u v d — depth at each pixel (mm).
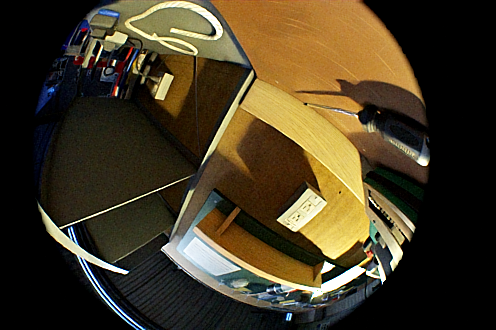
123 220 293
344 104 103
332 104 131
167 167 290
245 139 308
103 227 195
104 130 220
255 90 258
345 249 183
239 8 52
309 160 246
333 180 220
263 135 287
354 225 179
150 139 347
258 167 303
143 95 516
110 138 221
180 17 95
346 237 190
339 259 188
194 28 133
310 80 122
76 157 95
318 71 91
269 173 293
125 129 298
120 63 1102
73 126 113
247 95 269
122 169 188
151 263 1066
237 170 329
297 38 63
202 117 354
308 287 138
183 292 842
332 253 210
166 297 597
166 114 428
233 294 508
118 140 240
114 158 190
